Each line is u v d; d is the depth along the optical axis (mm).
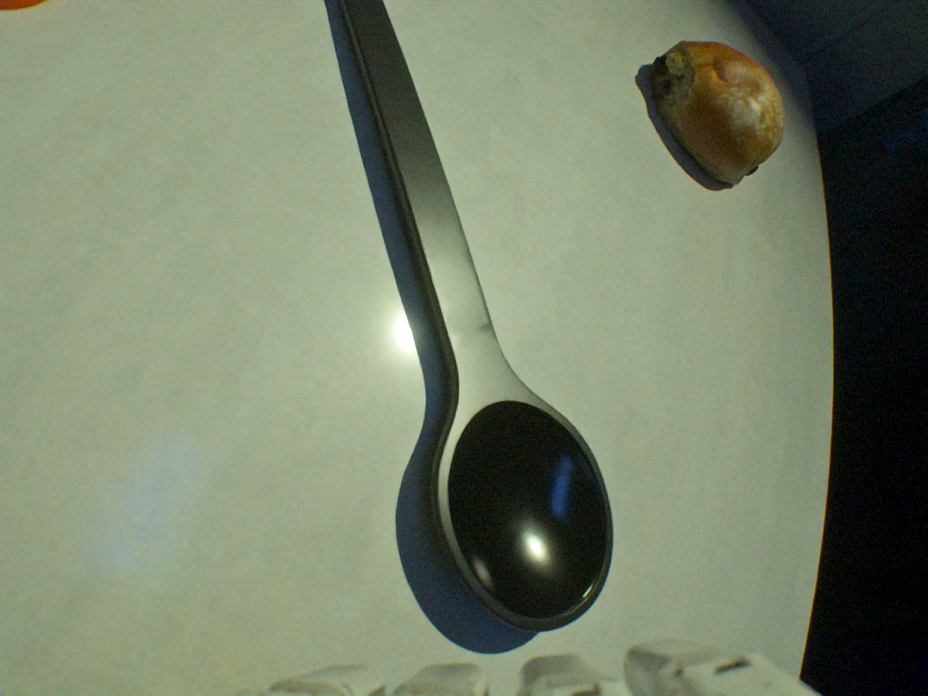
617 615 205
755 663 60
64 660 110
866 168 930
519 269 229
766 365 314
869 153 901
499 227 230
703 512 247
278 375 166
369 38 211
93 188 149
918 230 981
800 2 620
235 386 158
